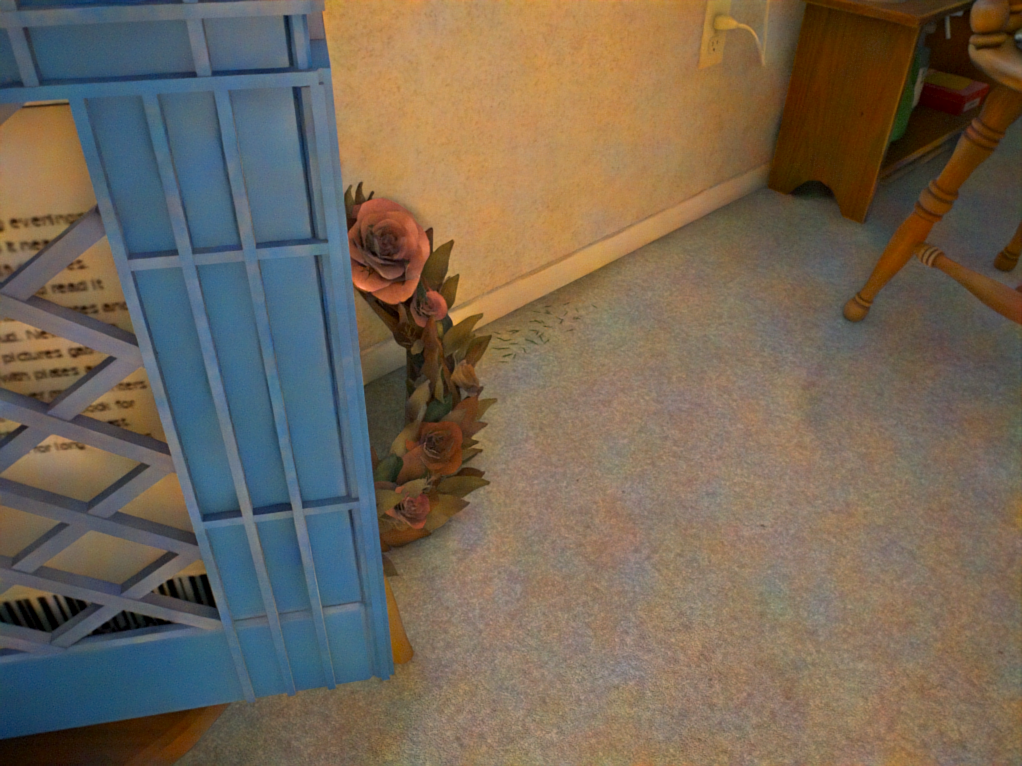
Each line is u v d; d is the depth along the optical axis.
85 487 0.267
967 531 1.015
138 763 0.307
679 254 1.548
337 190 0.203
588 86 1.272
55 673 0.284
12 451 0.228
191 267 0.205
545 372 1.252
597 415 1.176
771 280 1.481
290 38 0.181
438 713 0.812
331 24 0.927
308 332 0.227
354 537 0.279
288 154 0.197
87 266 0.224
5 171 0.204
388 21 0.976
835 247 1.585
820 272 1.508
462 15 1.047
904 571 0.963
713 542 0.994
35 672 0.282
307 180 0.202
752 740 0.796
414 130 1.078
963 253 1.580
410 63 1.026
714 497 1.053
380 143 1.050
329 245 0.209
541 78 1.195
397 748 0.782
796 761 0.779
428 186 1.140
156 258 0.201
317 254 0.210
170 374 0.225
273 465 0.252
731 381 1.244
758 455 1.117
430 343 1.030
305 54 0.183
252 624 0.291
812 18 1.563
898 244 1.270
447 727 0.800
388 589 0.770
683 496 1.053
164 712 0.309
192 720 0.322
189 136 0.189
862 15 1.494
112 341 0.214
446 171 1.150
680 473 1.086
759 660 0.866
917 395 1.227
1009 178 1.870
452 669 0.851
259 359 0.229
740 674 0.853
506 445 1.122
